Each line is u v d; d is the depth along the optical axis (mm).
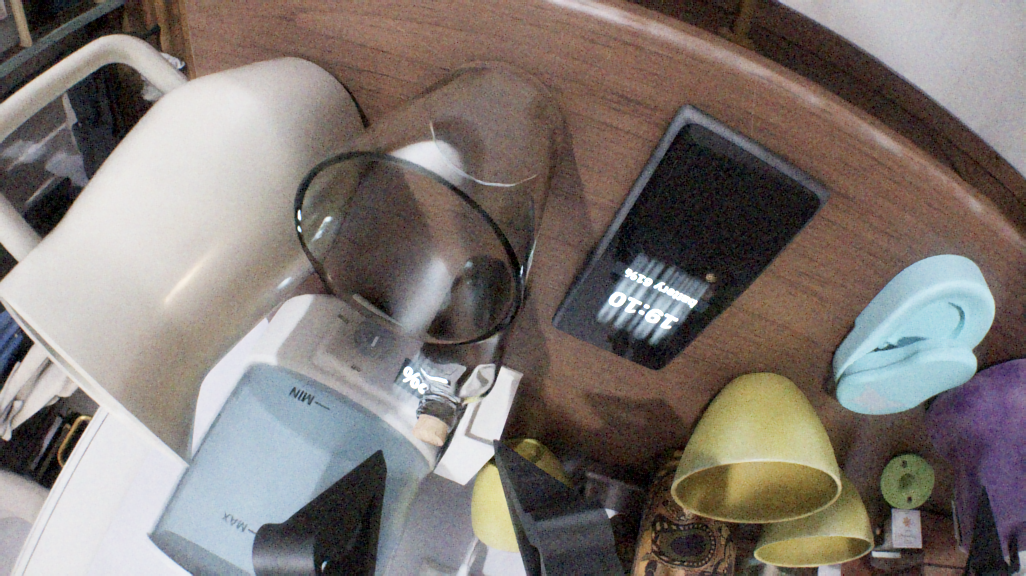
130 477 390
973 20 109
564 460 429
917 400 192
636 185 192
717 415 246
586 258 235
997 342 187
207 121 133
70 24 869
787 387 245
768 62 155
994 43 110
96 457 386
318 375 273
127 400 104
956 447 211
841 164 160
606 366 302
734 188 176
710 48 149
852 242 184
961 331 175
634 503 423
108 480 377
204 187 130
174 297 122
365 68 190
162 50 1195
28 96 94
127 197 113
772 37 252
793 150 164
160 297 118
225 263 138
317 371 274
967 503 180
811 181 164
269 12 175
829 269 198
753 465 285
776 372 261
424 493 470
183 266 124
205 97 137
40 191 1256
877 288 196
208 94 138
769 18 302
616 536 383
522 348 312
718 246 198
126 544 336
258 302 160
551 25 158
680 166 176
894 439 278
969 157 266
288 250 163
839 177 165
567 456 420
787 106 153
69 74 109
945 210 153
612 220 211
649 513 333
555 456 403
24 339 1067
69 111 1272
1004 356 191
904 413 254
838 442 298
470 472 341
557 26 158
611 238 214
